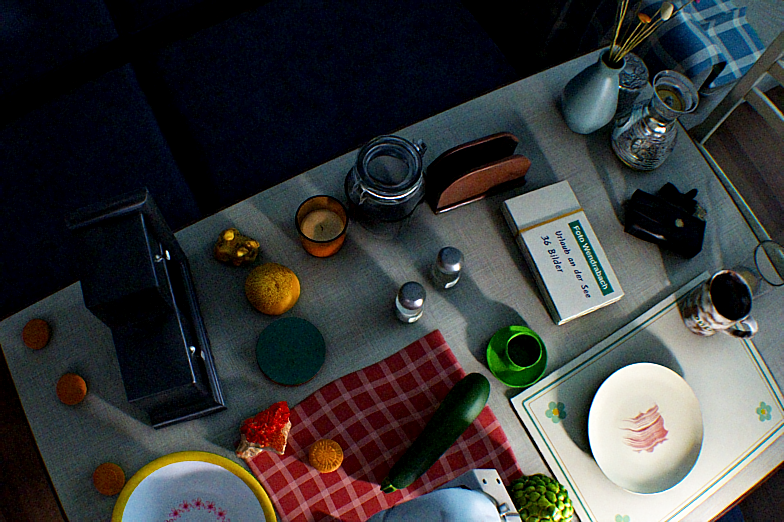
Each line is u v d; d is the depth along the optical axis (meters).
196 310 0.984
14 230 1.380
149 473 0.888
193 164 1.437
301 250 1.028
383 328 0.993
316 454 0.927
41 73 1.428
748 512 1.601
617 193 1.057
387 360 0.978
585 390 0.960
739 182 1.890
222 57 1.493
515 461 0.935
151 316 0.874
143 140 1.433
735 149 1.925
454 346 0.985
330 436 0.948
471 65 1.488
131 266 0.795
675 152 1.082
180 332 0.871
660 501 0.910
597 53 1.140
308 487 0.927
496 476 0.728
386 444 0.944
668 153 1.032
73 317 0.999
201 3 1.508
